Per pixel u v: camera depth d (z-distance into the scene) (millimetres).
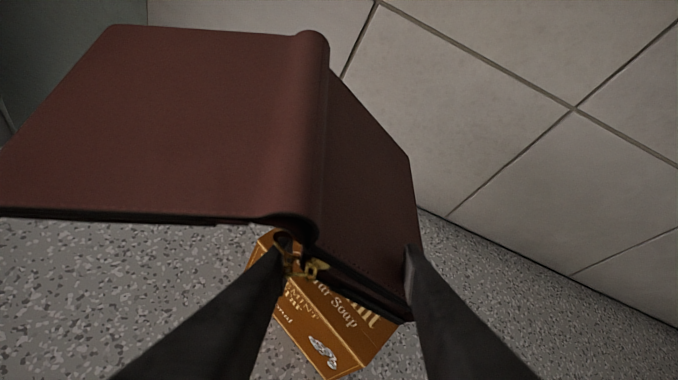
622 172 275
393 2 225
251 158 105
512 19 216
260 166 104
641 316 397
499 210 335
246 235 274
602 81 230
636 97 233
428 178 327
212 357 72
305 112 116
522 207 326
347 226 121
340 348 202
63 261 219
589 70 227
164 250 245
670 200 284
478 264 348
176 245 250
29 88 376
